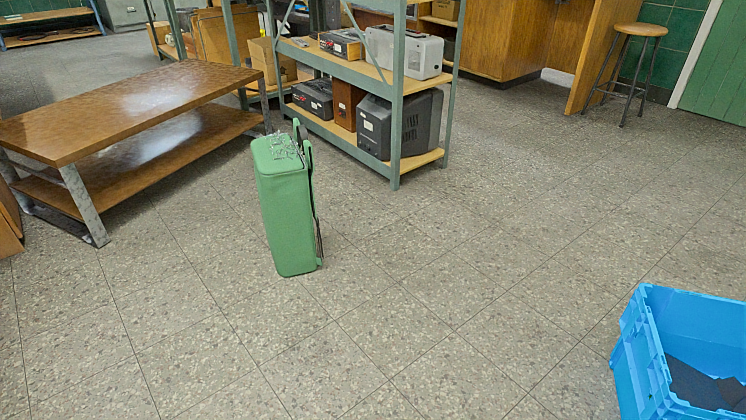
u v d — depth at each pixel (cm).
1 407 122.5
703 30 276.3
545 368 133.0
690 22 281.4
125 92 212.6
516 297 157.6
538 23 324.2
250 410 122.1
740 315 115.4
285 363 134.9
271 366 134.0
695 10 276.9
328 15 376.8
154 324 147.7
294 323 148.0
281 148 148.6
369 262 173.6
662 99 311.9
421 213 201.4
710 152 251.6
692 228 191.2
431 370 132.7
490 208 204.6
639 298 119.2
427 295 158.6
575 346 139.7
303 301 156.3
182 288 161.8
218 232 190.0
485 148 256.0
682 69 295.0
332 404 123.6
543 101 318.9
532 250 179.3
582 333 143.9
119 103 200.4
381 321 148.6
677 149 254.7
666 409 93.2
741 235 186.9
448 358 136.2
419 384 128.8
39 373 131.7
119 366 133.9
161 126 245.4
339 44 226.6
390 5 169.6
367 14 427.3
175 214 201.4
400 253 178.0
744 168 235.8
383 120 206.8
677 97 302.7
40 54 433.6
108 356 136.9
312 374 131.7
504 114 298.6
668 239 184.9
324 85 297.3
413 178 227.7
